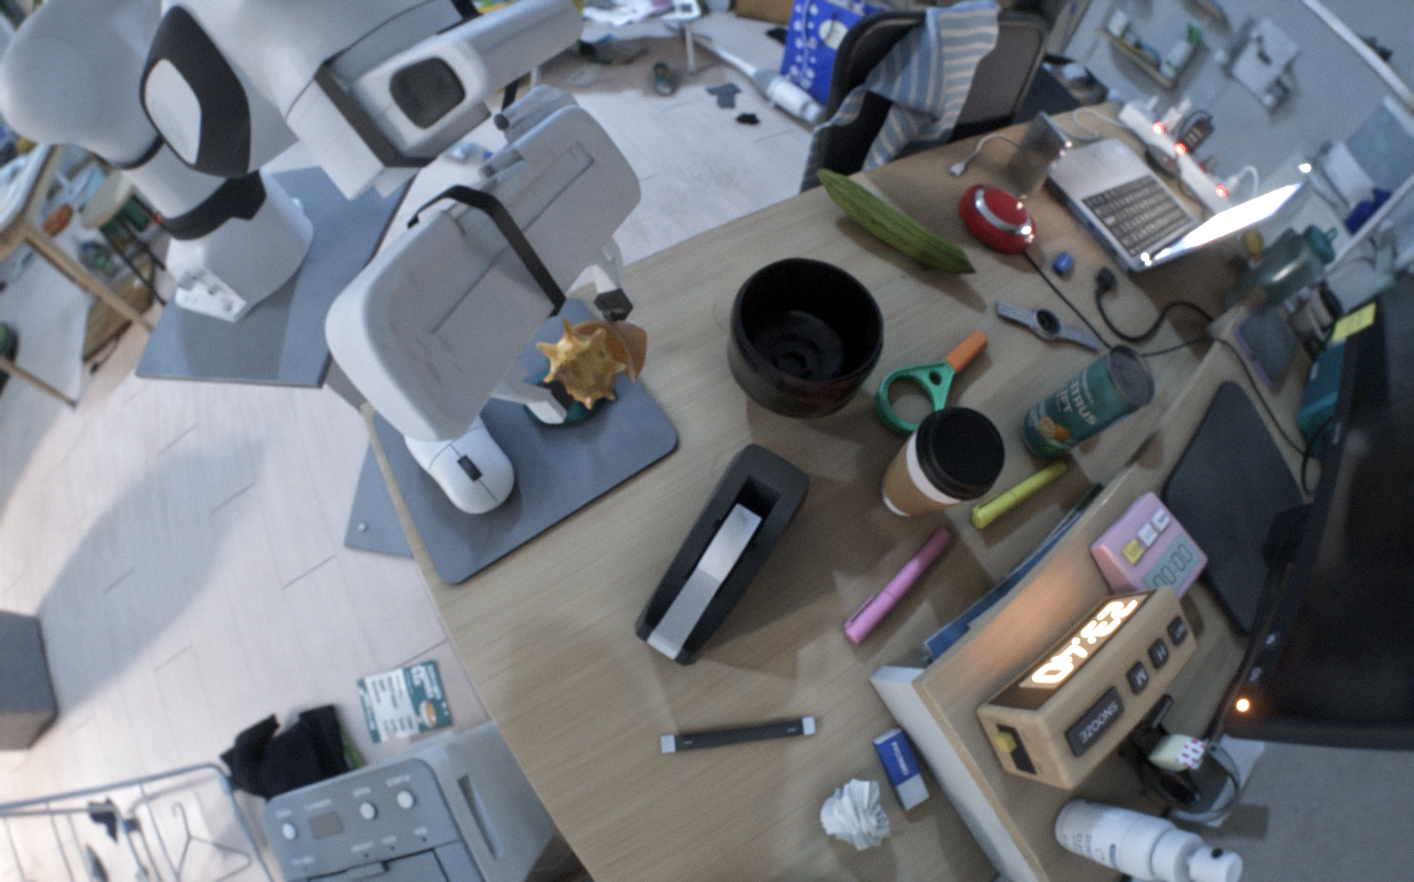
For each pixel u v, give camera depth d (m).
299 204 0.512
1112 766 0.240
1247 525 0.291
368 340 0.164
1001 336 0.480
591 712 0.342
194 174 0.321
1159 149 0.636
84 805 0.686
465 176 1.509
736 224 0.510
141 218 1.415
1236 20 0.912
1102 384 0.325
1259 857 0.143
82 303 1.305
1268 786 0.177
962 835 0.312
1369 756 0.121
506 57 0.132
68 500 1.016
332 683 0.949
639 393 0.430
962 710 0.256
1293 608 0.160
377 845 0.457
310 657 0.964
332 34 0.125
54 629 0.861
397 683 0.964
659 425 0.420
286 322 0.457
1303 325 0.488
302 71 0.130
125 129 0.230
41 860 0.553
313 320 0.459
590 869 0.298
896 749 0.328
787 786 0.328
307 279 0.479
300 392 1.202
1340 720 0.095
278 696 0.921
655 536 0.391
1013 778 0.240
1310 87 0.808
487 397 0.215
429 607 1.033
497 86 0.138
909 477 0.342
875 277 0.495
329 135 0.150
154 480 1.076
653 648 0.361
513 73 0.139
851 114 0.536
